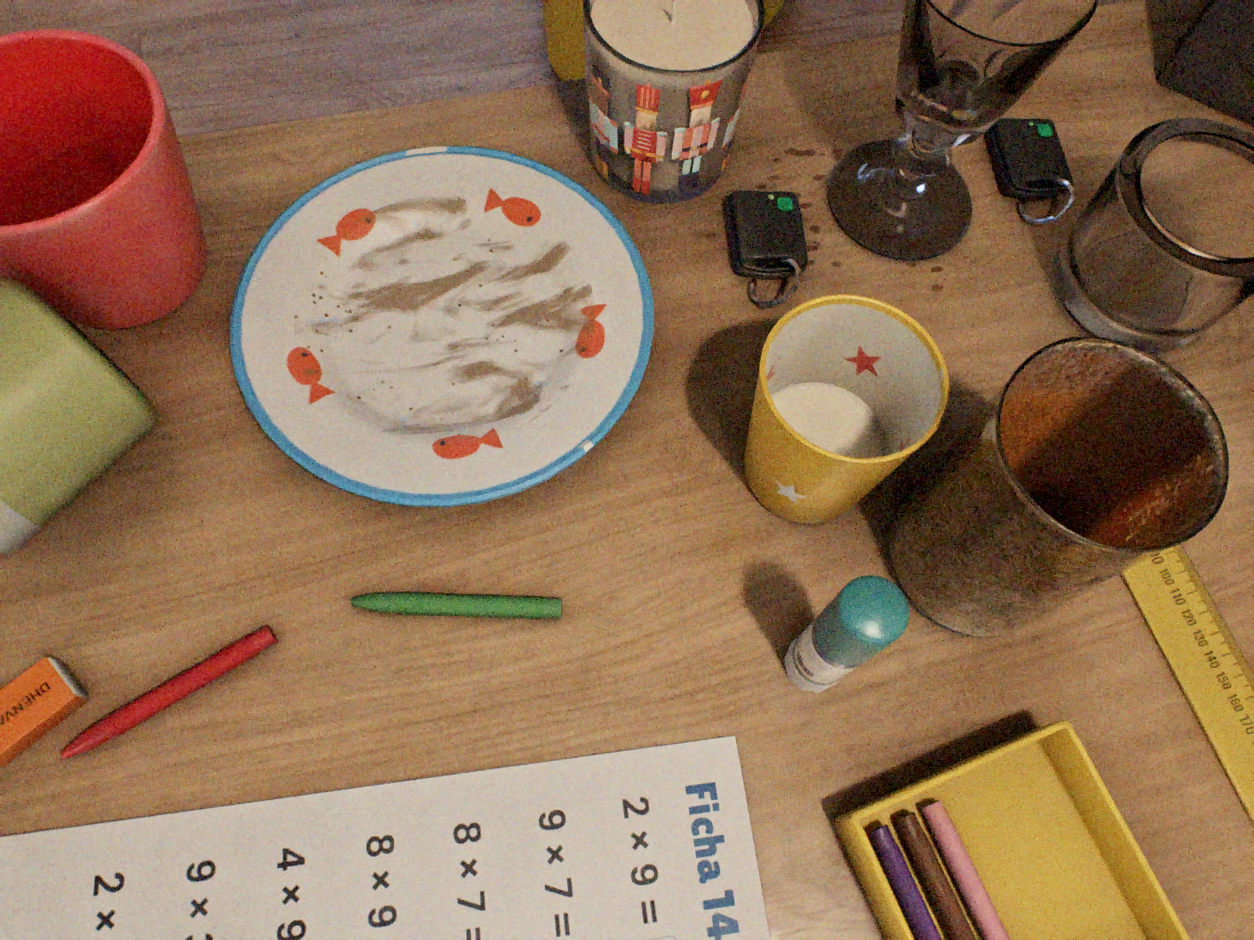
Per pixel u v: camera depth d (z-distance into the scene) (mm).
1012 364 477
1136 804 396
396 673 399
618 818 381
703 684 405
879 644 319
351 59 1506
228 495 425
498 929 363
